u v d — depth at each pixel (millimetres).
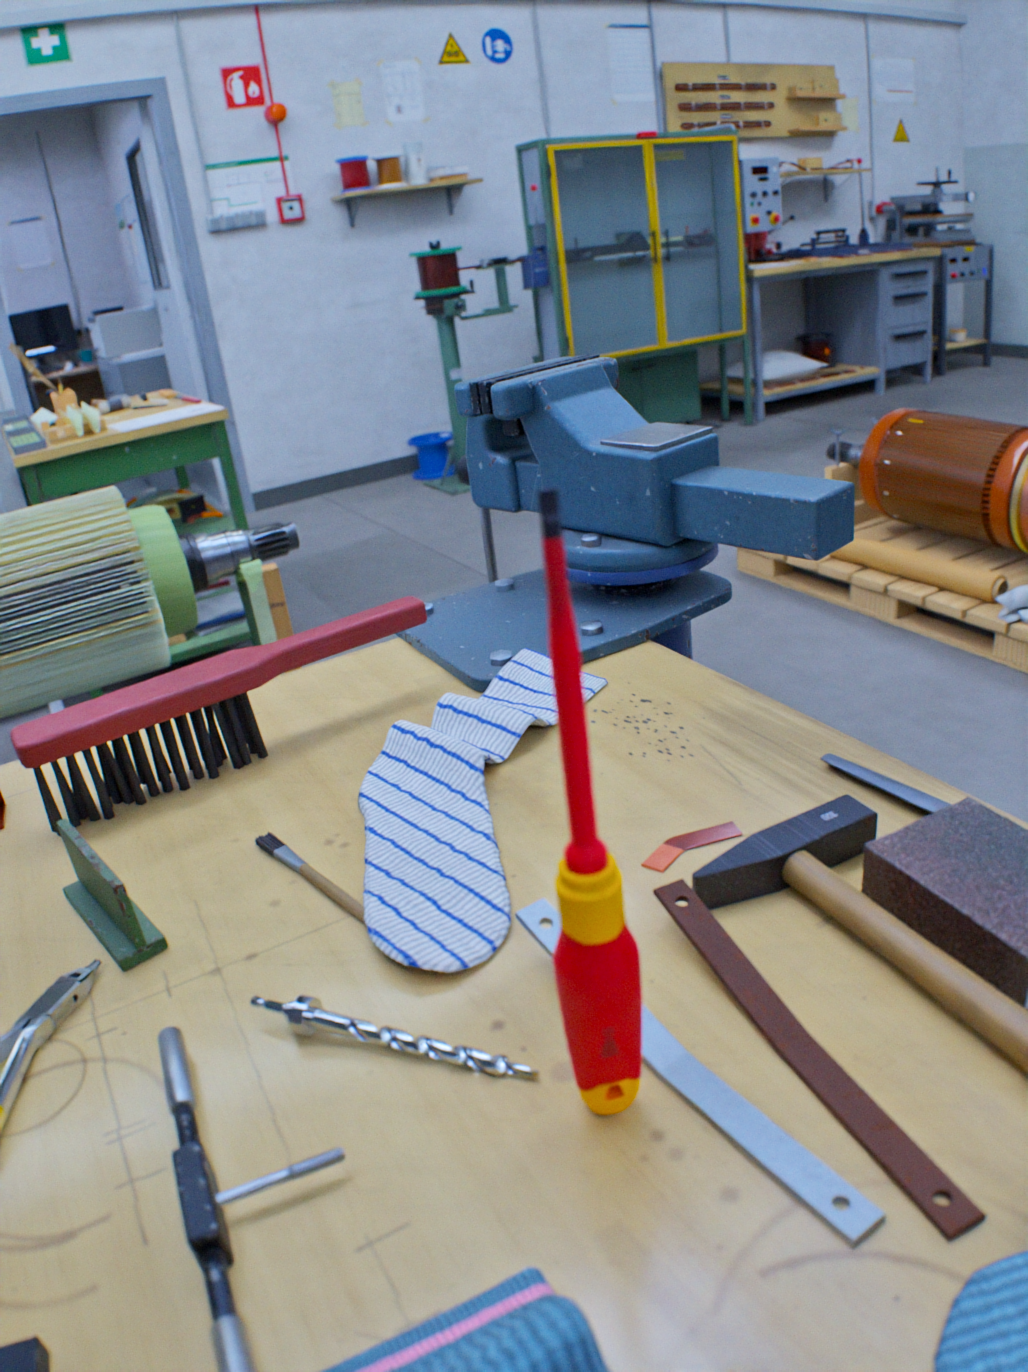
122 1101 398
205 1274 306
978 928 394
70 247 6547
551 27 4787
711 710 651
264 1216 341
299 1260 323
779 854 464
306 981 456
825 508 671
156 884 542
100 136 6241
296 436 4903
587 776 303
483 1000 432
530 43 4767
